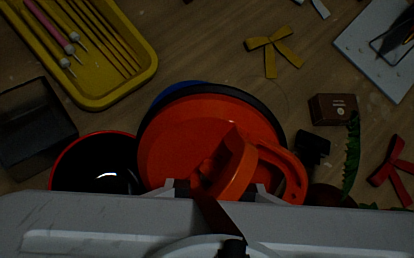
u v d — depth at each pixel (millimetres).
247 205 172
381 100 634
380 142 606
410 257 141
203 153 264
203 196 179
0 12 502
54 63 477
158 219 156
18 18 482
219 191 200
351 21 672
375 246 145
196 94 264
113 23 533
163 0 577
